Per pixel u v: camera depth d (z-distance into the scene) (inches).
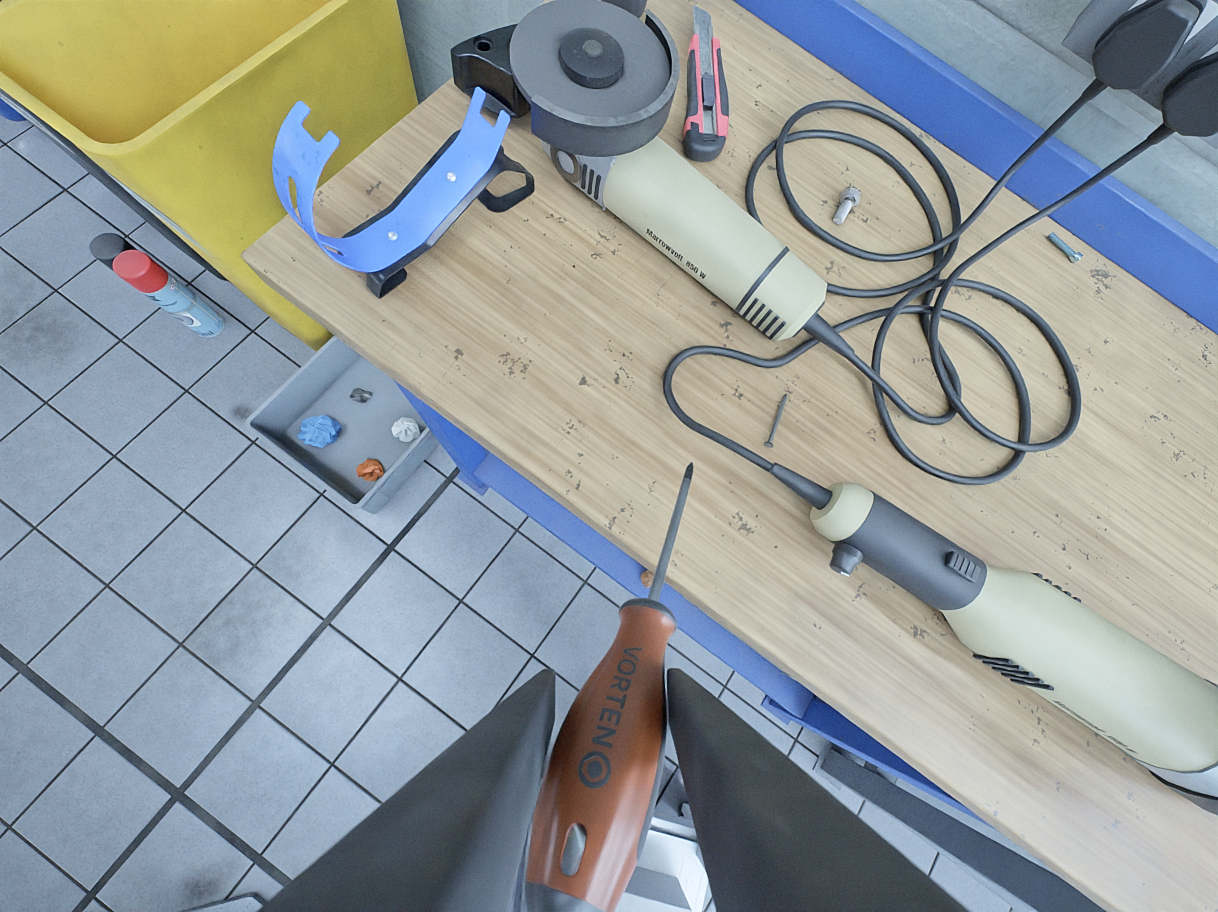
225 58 33.15
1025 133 18.42
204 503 43.10
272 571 42.53
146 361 45.36
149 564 41.43
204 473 43.69
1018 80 18.35
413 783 2.72
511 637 43.78
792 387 16.69
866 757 31.93
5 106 47.48
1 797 36.52
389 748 40.54
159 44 29.99
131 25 28.50
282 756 39.44
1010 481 16.93
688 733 3.97
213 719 39.42
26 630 39.20
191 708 39.41
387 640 42.42
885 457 16.52
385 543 44.32
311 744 39.90
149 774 38.06
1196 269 18.55
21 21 25.10
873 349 16.93
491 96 16.89
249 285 35.35
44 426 42.89
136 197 31.42
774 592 14.94
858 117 20.05
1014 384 17.91
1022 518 16.65
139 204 37.58
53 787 37.06
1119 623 16.19
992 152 19.48
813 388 16.79
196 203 27.94
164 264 47.73
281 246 15.52
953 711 14.79
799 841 2.15
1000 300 18.75
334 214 16.01
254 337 47.13
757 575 15.00
